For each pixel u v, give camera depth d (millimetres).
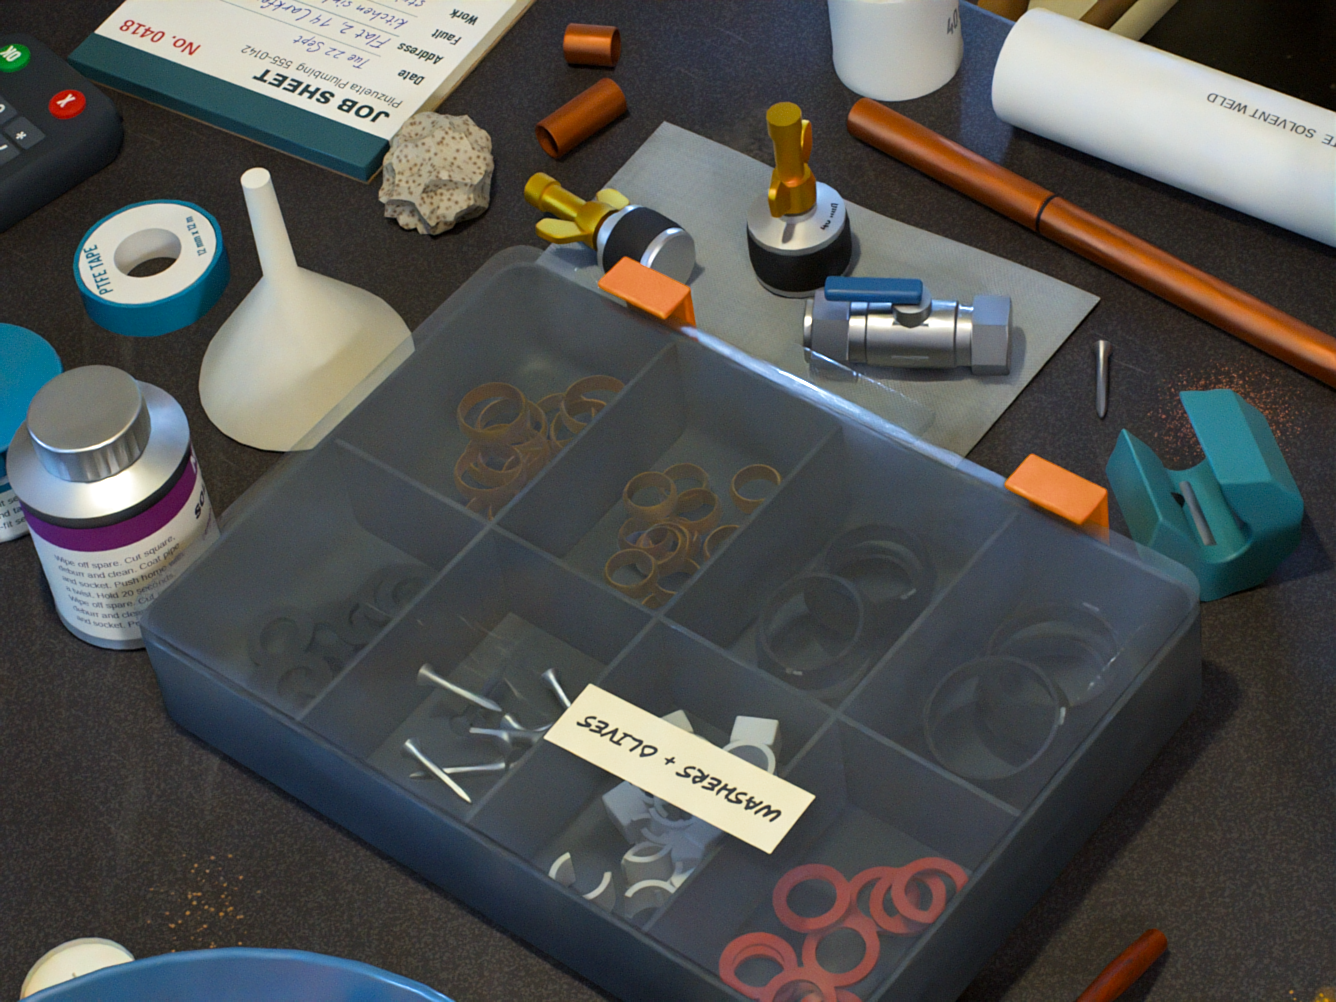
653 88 1370
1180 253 1274
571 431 1250
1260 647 1150
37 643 1220
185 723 1176
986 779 1091
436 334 1229
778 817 1058
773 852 1063
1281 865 1093
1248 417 1153
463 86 1385
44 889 1149
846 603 1124
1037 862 1077
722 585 1156
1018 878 1070
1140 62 1280
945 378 1244
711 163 1332
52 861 1156
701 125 1352
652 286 1210
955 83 1349
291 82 1387
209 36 1412
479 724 1156
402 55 1389
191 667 1142
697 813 1063
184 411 1286
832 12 1338
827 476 1184
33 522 1180
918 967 1037
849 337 1235
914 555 1191
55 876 1152
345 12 1411
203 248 1321
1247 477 1130
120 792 1172
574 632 1117
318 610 1137
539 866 1062
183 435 1182
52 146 1360
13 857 1159
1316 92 2674
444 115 1336
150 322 1309
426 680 1157
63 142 1361
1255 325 1228
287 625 1207
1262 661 1147
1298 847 1097
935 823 1098
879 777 1064
